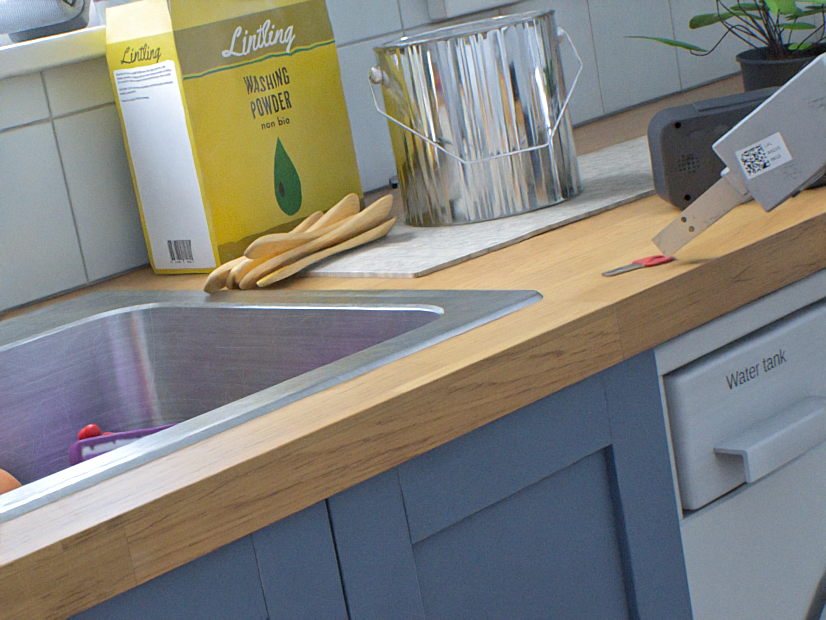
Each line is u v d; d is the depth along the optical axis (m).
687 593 1.138
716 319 1.157
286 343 1.258
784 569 1.225
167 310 1.362
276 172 1.493
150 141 1.475
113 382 1.384
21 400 1.333
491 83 1.378
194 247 1.476
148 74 1.450
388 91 1.432
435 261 1.279
